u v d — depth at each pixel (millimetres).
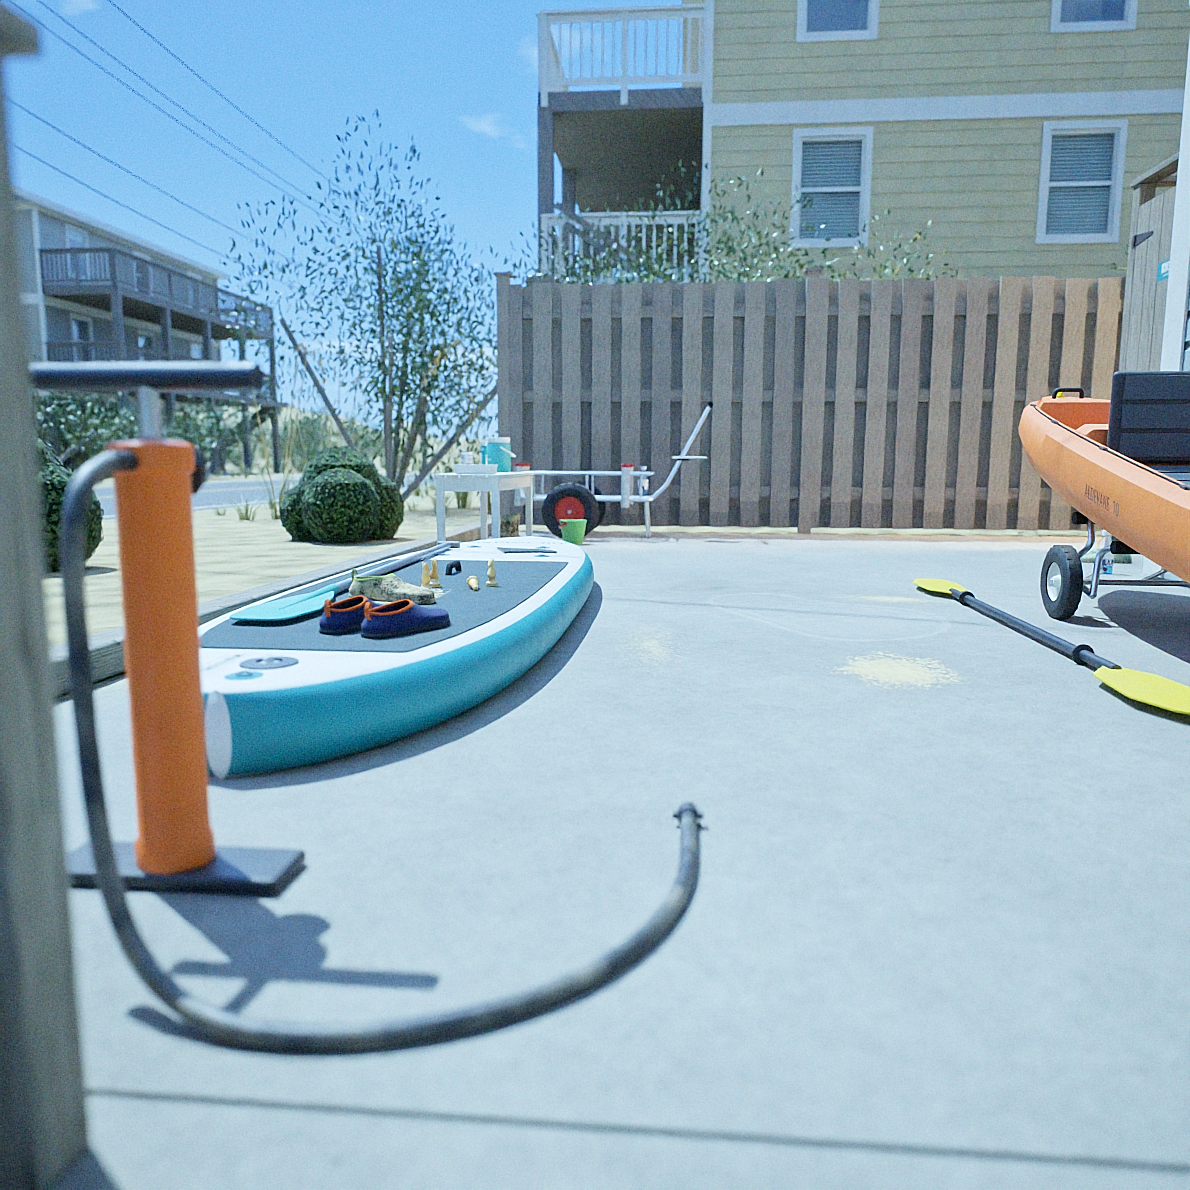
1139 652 2613
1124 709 2005
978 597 3673
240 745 1535
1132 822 1373
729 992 929
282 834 1317
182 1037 853
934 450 6773
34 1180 661
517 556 3682
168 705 1118
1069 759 1665
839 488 6874
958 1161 705
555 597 2656
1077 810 1420
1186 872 1206
